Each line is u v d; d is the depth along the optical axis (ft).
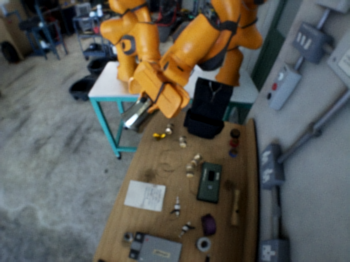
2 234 3.097
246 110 5.007
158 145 2.444
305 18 1.311
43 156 4.885
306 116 1.252
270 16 3.395
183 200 1.955
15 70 8.798
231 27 1.425
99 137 5.588
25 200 3.850
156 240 1.362
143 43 1.653
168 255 1.281
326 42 0.962
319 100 1.090
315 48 1.037
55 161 4.825
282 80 1.533
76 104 6.612
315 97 1.147
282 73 1.537
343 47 0.575
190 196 1.992
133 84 1.986
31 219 3.549
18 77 8.161
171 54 1.224
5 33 7.753
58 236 3.425
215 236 1.688
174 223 1.771
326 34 0.949
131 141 5.578
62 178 4.489
